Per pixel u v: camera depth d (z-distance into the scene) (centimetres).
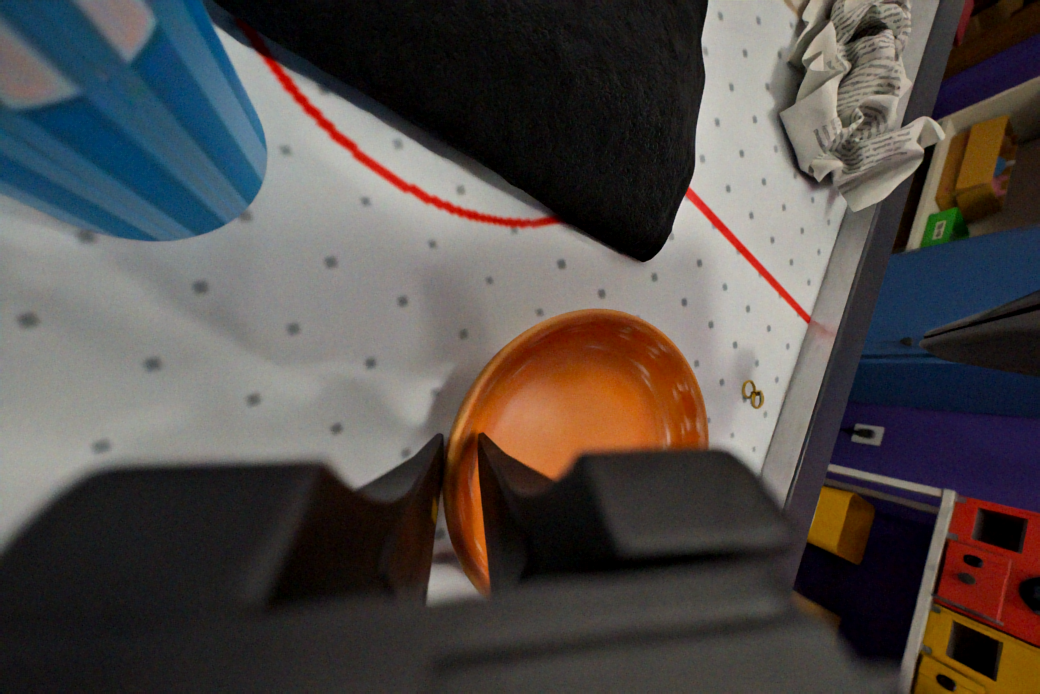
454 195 14.5
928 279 102.6
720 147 21.5
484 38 11.7
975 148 124.0
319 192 12.4
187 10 6.9
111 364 10.4
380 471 13.8
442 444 13.2
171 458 11.1
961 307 93.8
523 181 14.7
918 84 28.3
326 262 12.6
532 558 5.0
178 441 11.1
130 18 5.7
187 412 11.2
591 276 17.8
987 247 94.6
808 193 26.0
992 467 104.6
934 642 79.2
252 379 11.9
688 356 21.2
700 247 21.2
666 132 15.5
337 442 13.1
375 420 13.6
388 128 13.3
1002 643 73.8
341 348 13.0
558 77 13.0
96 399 10.3
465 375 15.1
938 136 22.5
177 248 10.9
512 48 12.1
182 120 7.6
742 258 23.0
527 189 14.9
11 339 9.5
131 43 5.9
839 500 106.6
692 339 21.3
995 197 120.3
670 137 15.8
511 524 6.4
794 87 24.5
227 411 11.6
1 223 9.3
